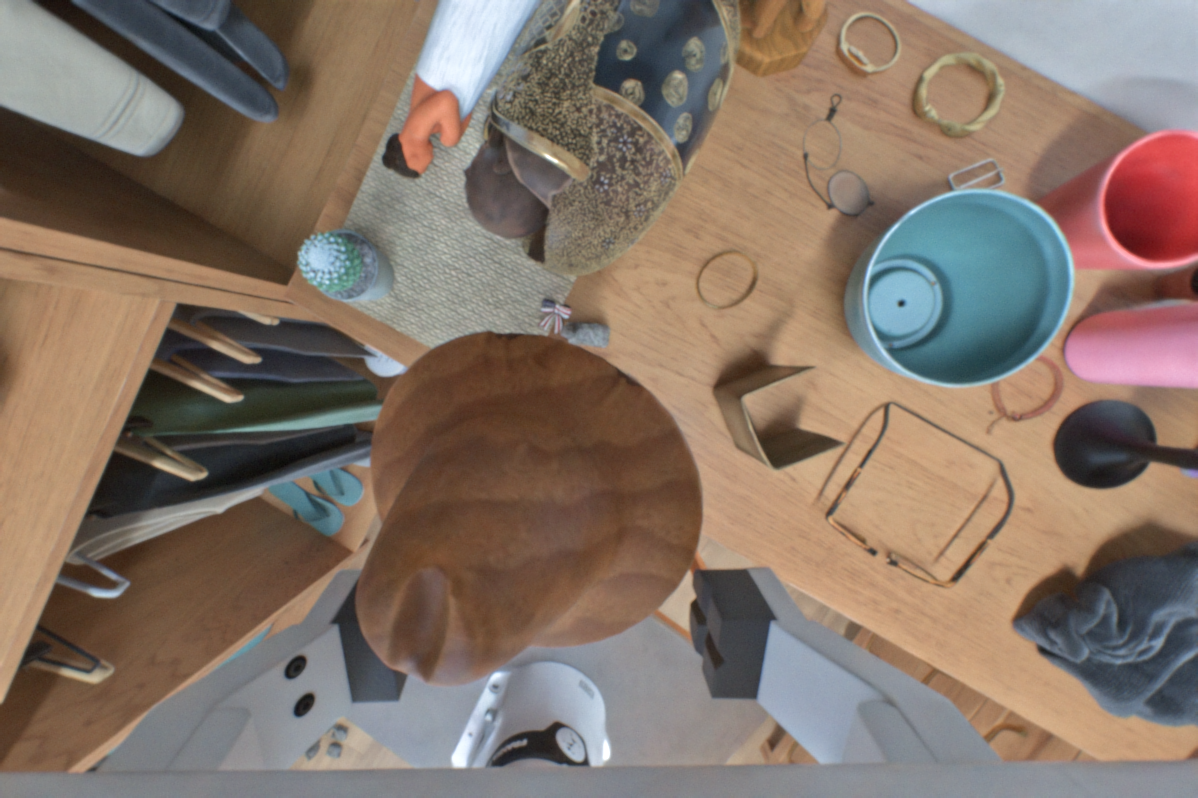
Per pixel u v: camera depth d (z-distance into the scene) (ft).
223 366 2.734
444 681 0.226
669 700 2.092
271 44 1.609
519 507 0.246
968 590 1.767
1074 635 1.548
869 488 1.755
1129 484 1.685
